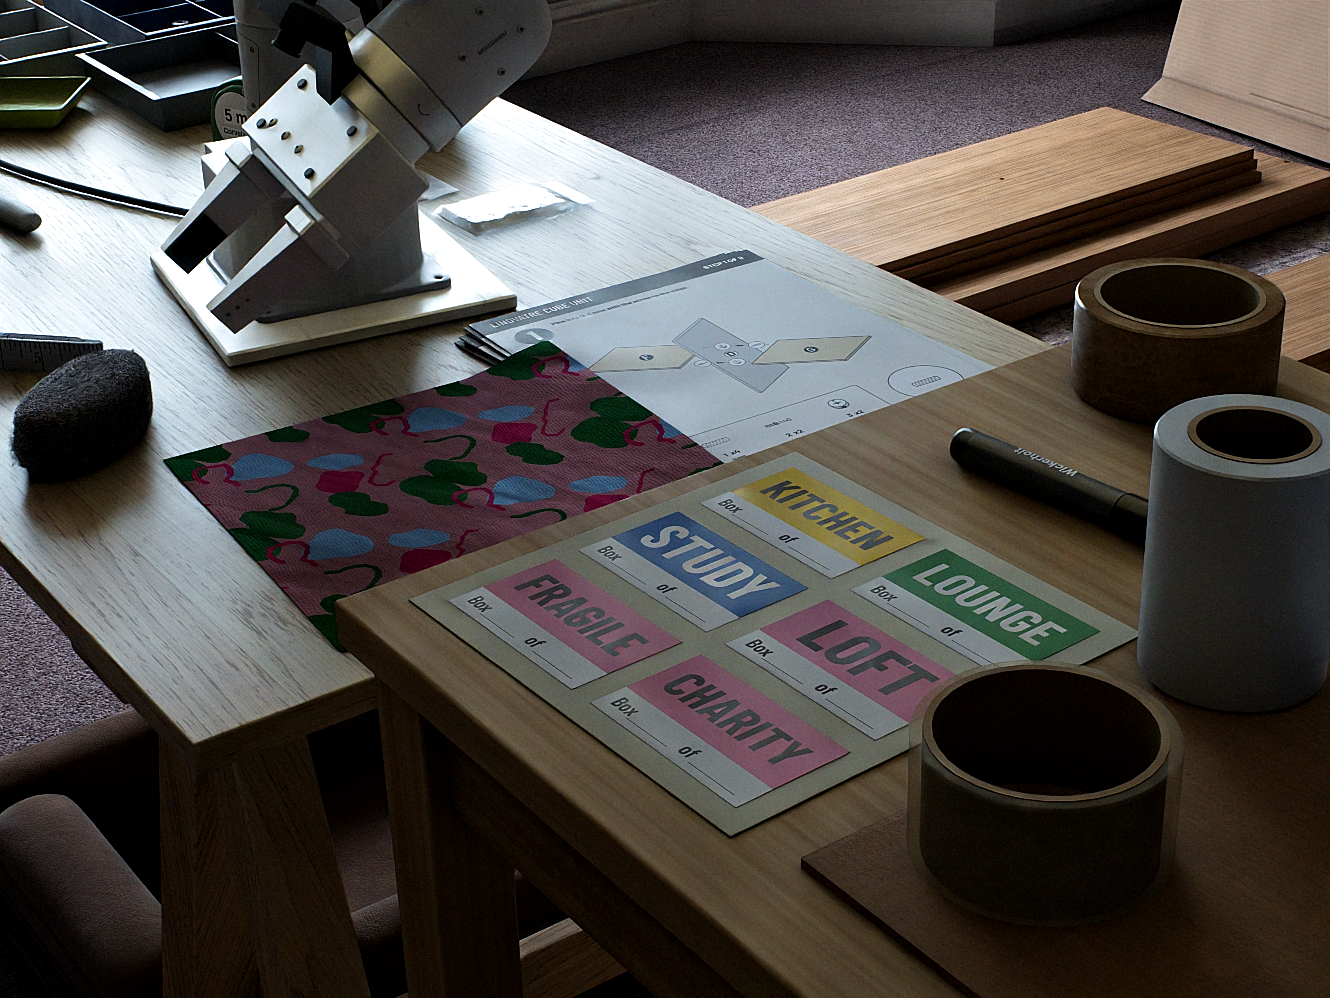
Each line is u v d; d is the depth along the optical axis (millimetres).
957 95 3850
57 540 1171
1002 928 735
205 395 1326
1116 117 3402
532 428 1271
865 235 2981
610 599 936
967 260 2962
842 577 948
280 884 1201
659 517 1000
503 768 852
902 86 3903
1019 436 1064
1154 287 1127
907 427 1076
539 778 828
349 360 1365
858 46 4124
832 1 4109
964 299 2887
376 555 1145
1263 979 709
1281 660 831
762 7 4136
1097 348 1074
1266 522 803
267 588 1120
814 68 4011
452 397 1311
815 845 784
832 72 3987
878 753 831
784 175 3516
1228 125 3634
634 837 791
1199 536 815
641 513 1004
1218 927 732
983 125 3704
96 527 1183
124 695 1064
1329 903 741
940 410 1091
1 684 2250
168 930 1379
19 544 1169
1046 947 725
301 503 1198
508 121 1766
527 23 1236
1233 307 1114
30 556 1157
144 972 1650
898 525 987
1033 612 917
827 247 1508
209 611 1102
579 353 1344
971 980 712
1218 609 823
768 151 3619
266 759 1190
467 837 972
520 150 1703
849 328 1366
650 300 1414
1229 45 3675
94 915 1707
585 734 850
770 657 892
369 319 1395
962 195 3109
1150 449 1048
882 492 1017
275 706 1024
